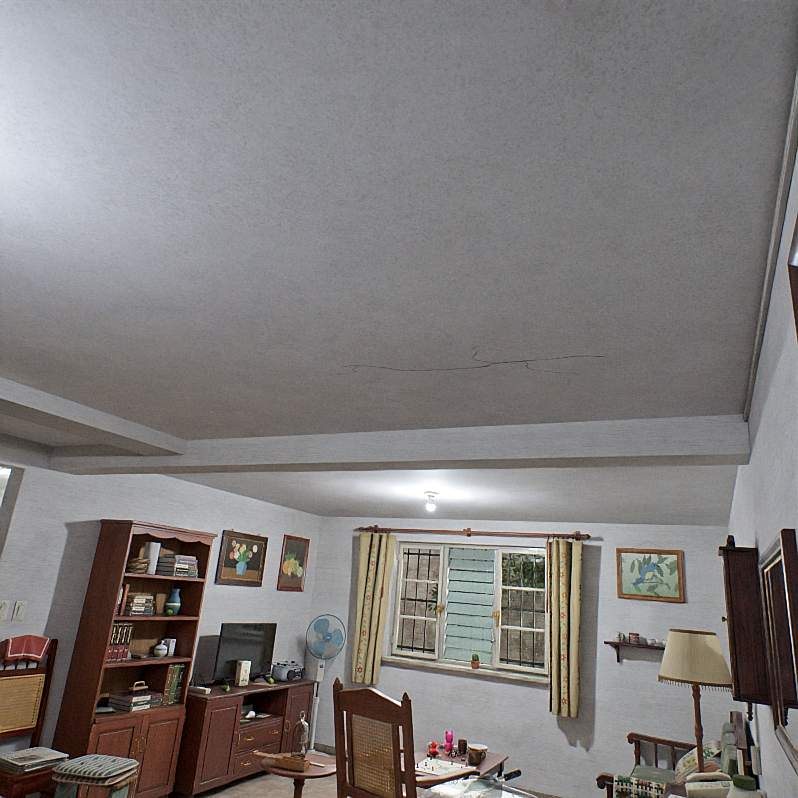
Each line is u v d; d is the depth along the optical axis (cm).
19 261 156.1
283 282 155.4
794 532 125.3
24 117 105.2
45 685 379.4
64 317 189.1
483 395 228.7
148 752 411.9
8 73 95.9
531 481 382.8
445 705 554.1
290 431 307.8
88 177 119.9
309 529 654.0
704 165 102.9
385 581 603.2
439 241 131.6
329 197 119.8
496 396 228.6
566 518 531.5
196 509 510.4
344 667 608.6
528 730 517.6
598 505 450.7
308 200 121.3
